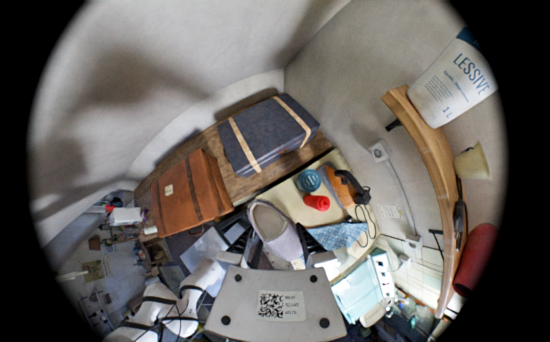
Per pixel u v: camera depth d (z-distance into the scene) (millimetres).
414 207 135
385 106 172
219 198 378
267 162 452
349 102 296
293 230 121
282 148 398
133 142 266
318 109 489
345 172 327
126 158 291
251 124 430
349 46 151
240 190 491
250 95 610
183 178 376
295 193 446
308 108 563
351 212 383
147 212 462
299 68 413
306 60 339
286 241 105
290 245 105
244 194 483
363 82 197
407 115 51
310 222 397
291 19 132
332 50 209
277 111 443
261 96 660
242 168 371
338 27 125
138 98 135
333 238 342
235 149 396
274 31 178
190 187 358
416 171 128
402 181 186
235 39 170
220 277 348
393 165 214
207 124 631
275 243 105
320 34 190
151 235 407
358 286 205
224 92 497
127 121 154
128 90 88
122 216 278
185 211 327
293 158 521
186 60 156
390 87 127
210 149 584
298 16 120
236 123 440
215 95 483
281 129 409
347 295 197
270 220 153
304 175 395
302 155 522
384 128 208
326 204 257
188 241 1091
